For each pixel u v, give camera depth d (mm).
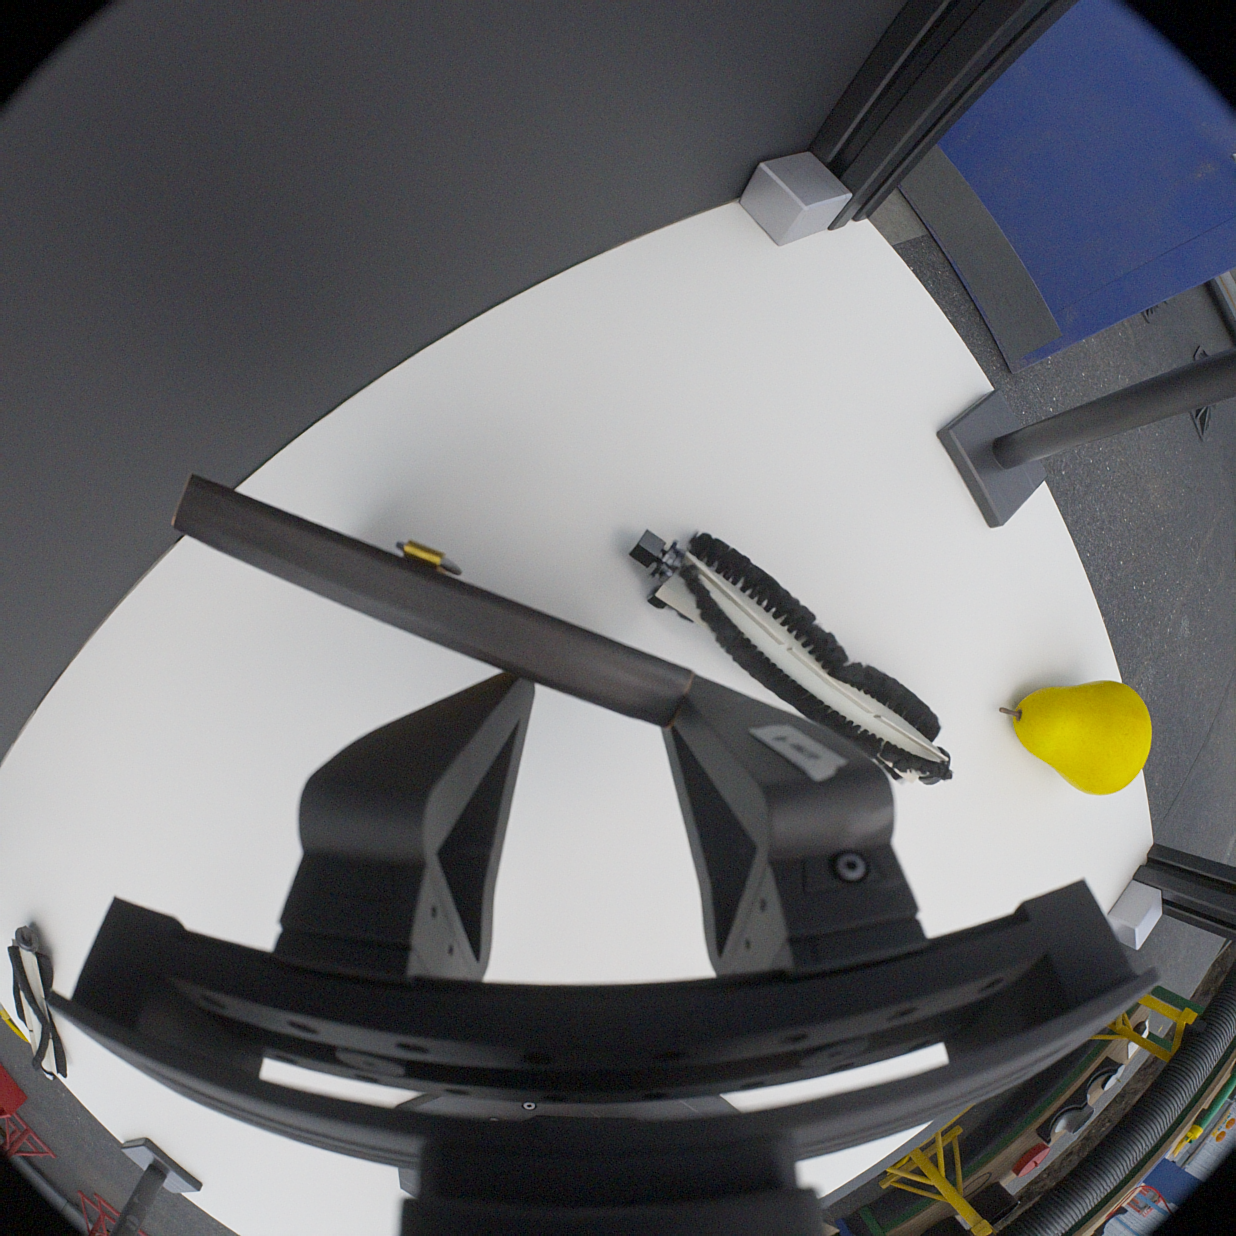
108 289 78
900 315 256
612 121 141
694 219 239
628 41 102
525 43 89
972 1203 1039
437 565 111
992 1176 1074
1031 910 59
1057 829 272
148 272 85
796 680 222
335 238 126
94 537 150
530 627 110
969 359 263
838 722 223
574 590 230
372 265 150
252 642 210
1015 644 264
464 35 78
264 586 211
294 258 122
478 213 157
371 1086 212
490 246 181
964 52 100
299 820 67
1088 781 225
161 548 198
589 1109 219
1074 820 274
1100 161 574
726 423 240
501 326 226
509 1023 52
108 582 180
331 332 168
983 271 1135
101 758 195
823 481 246
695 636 237
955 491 258
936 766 214
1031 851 268
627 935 232
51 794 188
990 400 250
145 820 199
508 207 163
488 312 225
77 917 186
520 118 120
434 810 72
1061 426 198
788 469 244
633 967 232
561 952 228
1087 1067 1135
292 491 213
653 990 59
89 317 79
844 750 81
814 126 192
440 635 107
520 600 227
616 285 233
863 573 249
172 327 108
